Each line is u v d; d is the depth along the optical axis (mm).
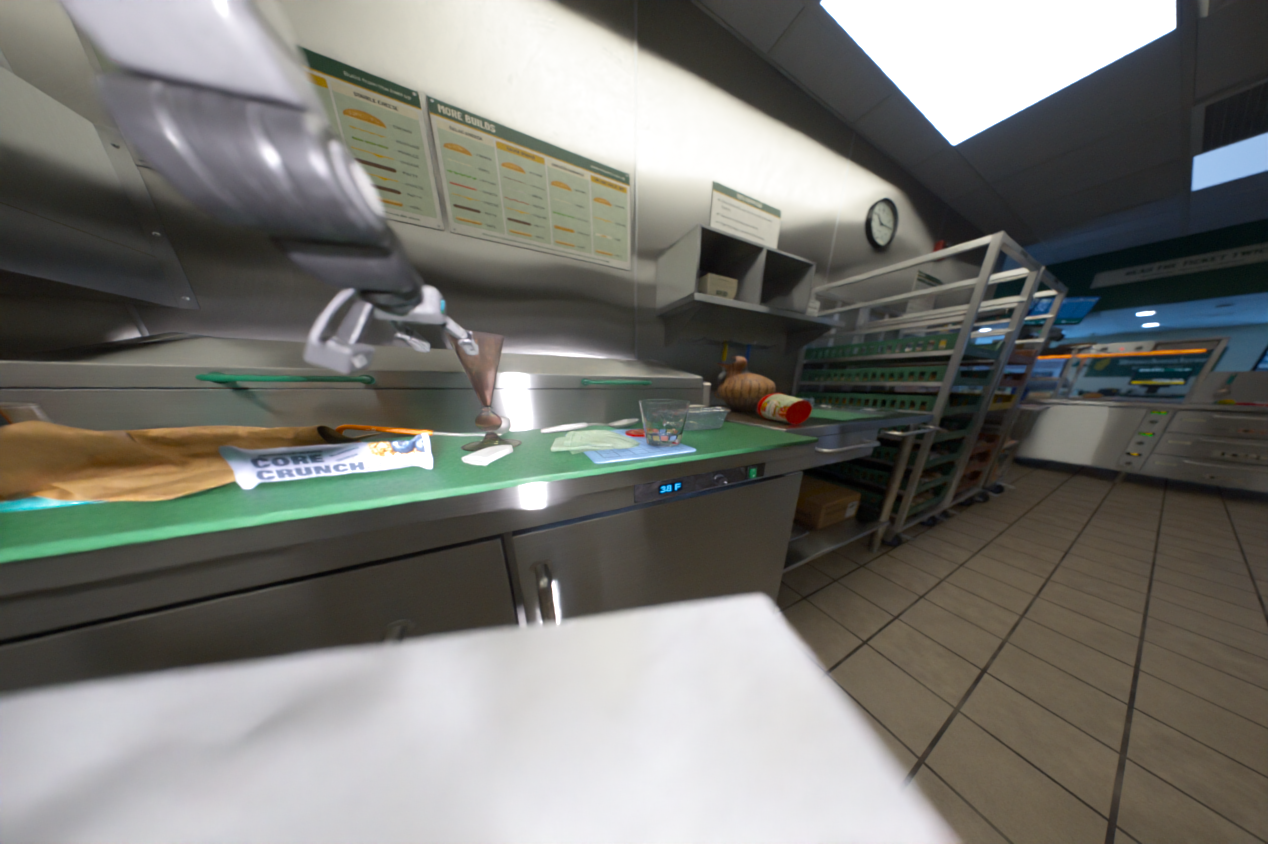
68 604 210
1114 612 994
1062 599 1052
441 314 242
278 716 71
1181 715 683
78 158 511
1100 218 2090
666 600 532
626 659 87
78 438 269
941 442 1502
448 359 685
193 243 626
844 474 1500
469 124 768
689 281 948
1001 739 632
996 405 1479
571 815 55
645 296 1138
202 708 73
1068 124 1346
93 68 523
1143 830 505
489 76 763
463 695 76
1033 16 950
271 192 119
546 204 898
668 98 976
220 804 56
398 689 78
